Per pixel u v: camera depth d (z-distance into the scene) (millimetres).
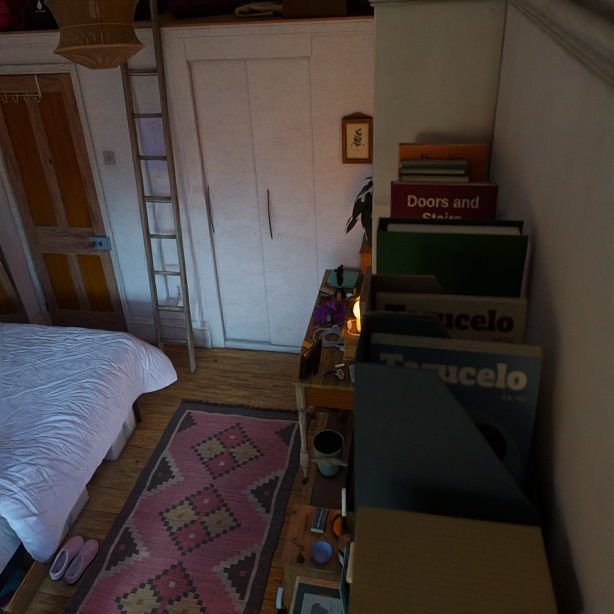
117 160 4110
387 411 644
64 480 3006
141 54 3717
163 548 3136
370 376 627
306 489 3424
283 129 3761
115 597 2913
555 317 708
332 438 3549
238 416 3980
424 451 658
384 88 1394
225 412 4024
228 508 3332
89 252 4541
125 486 3529
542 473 738
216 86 3753
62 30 2605
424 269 877
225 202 4130
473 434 631
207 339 4664
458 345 679
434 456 658
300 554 2360
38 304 4876
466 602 555
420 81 1369
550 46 807
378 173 1495
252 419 3946
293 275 4258
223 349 4674
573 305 632
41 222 4518
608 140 541
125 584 2970
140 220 4303
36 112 4071
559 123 734
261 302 4466
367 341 717
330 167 3801
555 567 656
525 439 694
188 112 3824
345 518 2454
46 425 3055
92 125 4024
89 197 4305
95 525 3300
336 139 3706
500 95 1294
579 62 623
